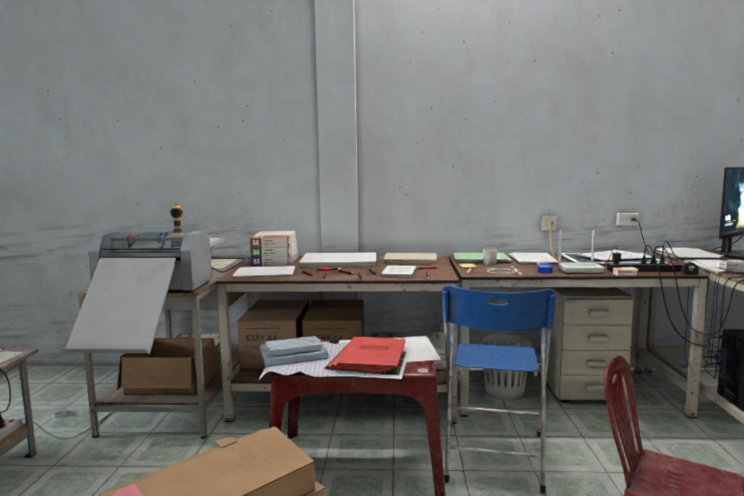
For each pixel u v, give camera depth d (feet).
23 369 7.859
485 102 10.572
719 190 10.633
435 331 11.300
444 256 10.723
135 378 8.743
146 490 5.002
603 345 9.319
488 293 7.108
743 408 8.964
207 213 11.131
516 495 6.971
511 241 10.954
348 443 8.326
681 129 10.492
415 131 10.710
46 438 8.597
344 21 10.332
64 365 11.763
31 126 11.017
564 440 8.334
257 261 9.891
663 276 8.640
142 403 8.564
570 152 10.645
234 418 9.164
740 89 10.338
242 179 10.997
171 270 7.876
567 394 9.477
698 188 10.644
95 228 11.278
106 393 8.930
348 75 10.478
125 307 7.541
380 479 7.363
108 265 7.972
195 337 8.271
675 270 8.967
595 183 10.713
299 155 10.876
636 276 8.657
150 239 8.456
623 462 5.445
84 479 7.451
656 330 11.100
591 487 7.122
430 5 10.348
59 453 8.140
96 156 11.052
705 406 9.426
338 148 10.693
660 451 7.984
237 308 11.407
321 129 10.652
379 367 6.762
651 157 10.594
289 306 10.240
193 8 10.540
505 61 10.442
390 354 7.109
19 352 7.856
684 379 9.289
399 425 8.879
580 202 10.781
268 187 10.999
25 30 10.737
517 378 9.663
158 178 11.066
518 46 10.392
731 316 10.992
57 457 8.028
